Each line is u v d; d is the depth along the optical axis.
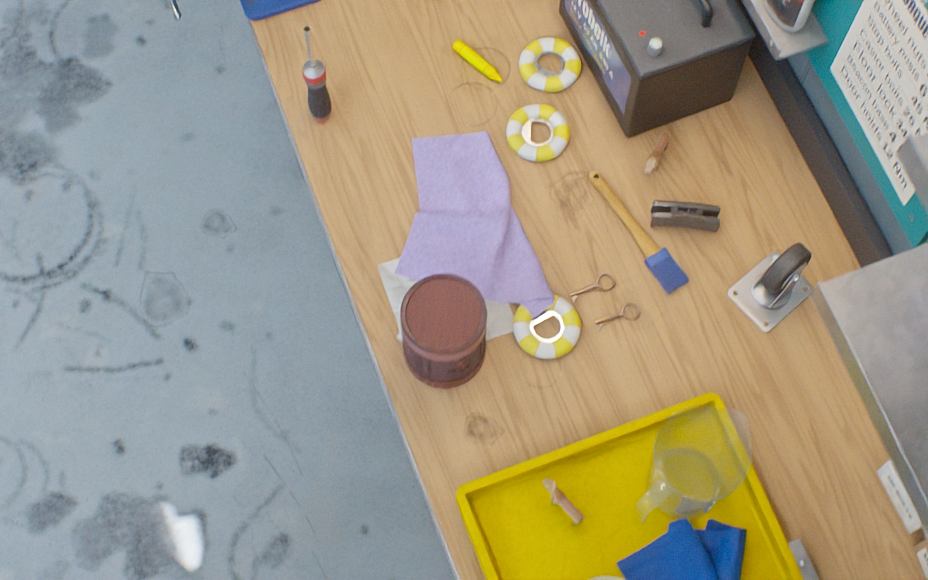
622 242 1.880
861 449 1.765
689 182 1.917
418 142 1.937
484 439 1.770
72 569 2.594
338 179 1.916
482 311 1.695
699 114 1.960
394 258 1.869
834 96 1.750
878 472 1.746
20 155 2.948
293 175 2.929
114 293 2.821
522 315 1.817
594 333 1.828
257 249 2.861
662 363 1.812
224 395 2.735
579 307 1.842
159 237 2.871
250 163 2.940
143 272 2.839
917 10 1.470
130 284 2.829
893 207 1.693
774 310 1.838
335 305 2.812
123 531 2.624
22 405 2.723
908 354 1.392
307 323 2.797
